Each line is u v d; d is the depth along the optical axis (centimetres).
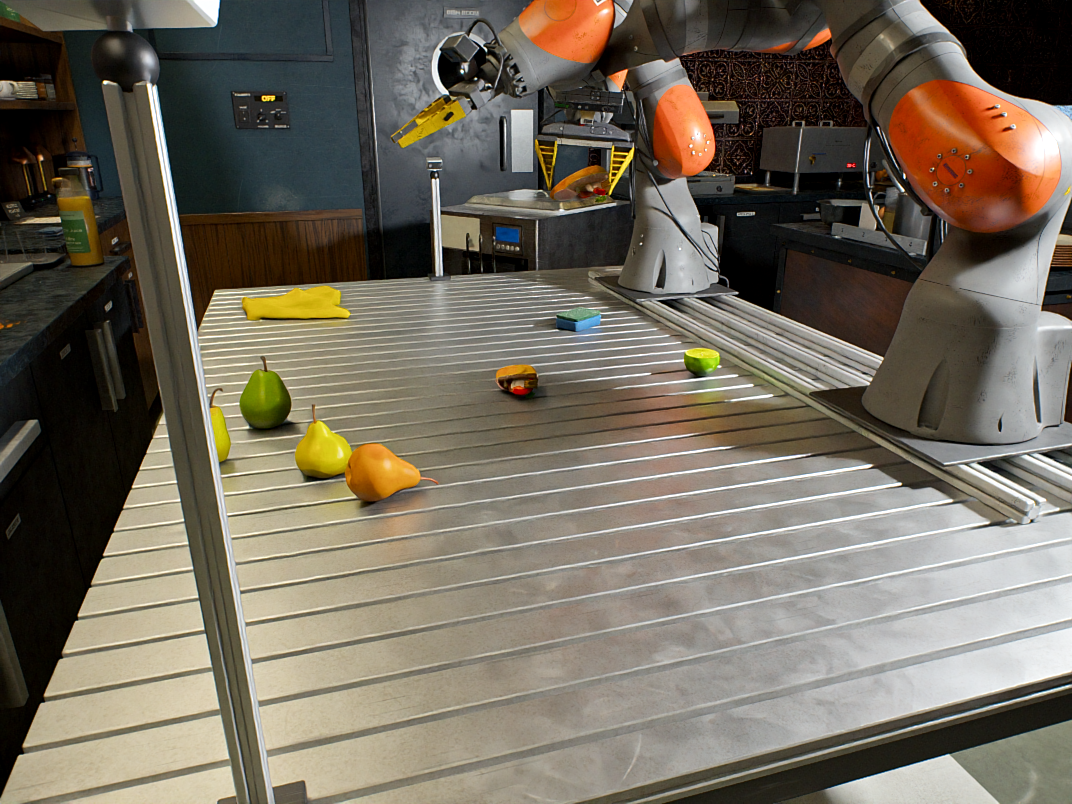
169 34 343.6
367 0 368.2
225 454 106.2
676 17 113.3
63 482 151.4
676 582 80.4
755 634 71.8
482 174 412.3
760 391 134.5
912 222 228.2
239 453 110.2
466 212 268.5
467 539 87.9
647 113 179.2
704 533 89.0
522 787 55.5
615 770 56.9
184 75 350.7
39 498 138.2
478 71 117.4
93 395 177.2
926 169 97.6
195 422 39.9
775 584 79.4
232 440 114.6
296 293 194.3
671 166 182.2
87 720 61.7
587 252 278.7
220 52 351.6
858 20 106.2
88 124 346.7
